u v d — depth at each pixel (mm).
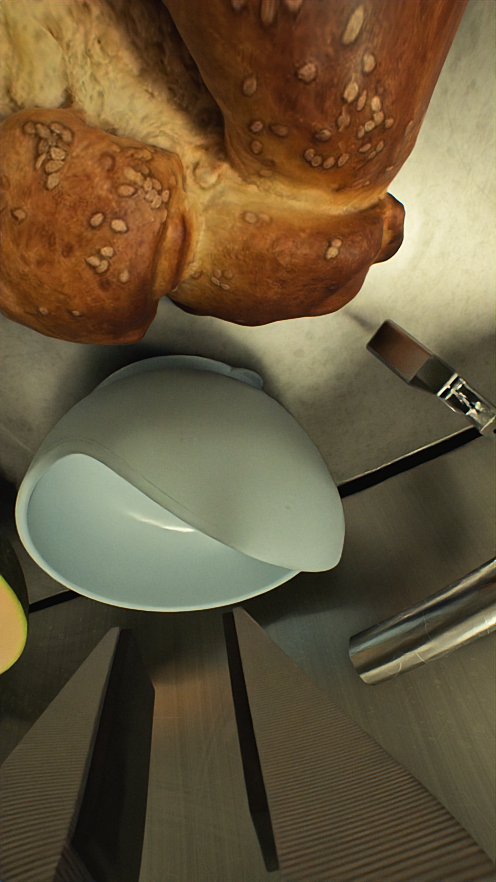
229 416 92
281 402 164
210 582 178
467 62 81
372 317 140
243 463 84
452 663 131
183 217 63
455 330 149
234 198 65
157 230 60
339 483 213
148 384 100
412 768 111
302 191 64
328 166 56
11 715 201
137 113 52
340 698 142
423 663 128
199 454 81
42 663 223
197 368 141
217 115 56
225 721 154
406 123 51
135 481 78
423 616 128
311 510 94
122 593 159
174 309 126
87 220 53
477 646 131
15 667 230
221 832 119
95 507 163
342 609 170
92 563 155
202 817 126
